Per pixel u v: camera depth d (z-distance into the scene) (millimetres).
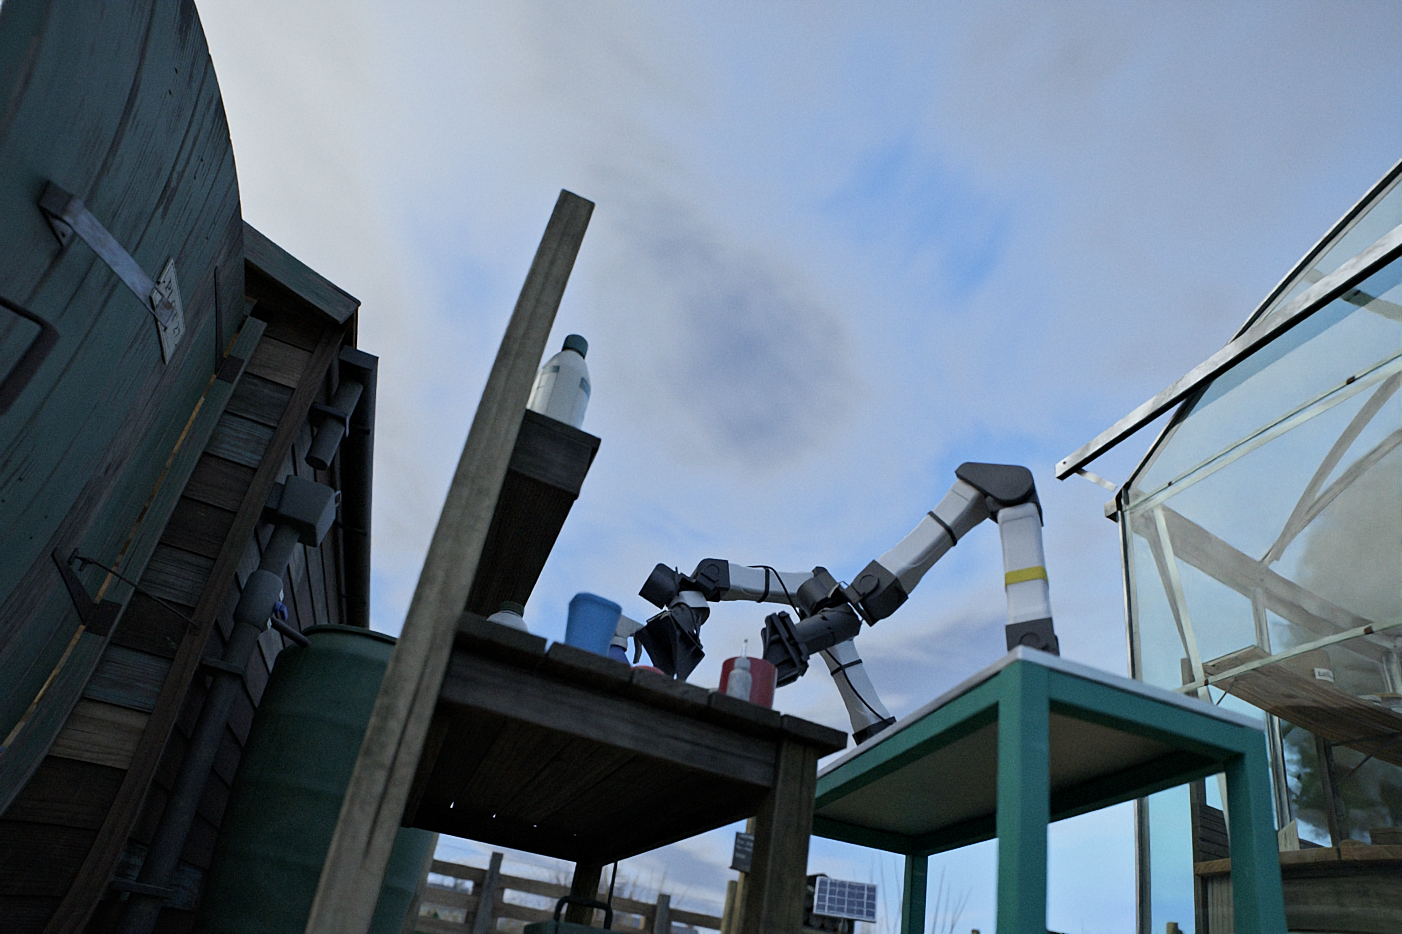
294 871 1880
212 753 1779
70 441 1286
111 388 1356
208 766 1769
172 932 2195
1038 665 790
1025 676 781
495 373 933
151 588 1739
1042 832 727
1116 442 1996
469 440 894
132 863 1702
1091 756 1007
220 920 1839
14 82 1066
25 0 1103
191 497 1830
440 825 1708
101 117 1191
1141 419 1891
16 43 1082
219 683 1811
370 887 723
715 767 925
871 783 1269
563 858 1800
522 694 852
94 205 1189
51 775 1573
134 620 1709
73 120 1142
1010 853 724
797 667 1154
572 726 865
